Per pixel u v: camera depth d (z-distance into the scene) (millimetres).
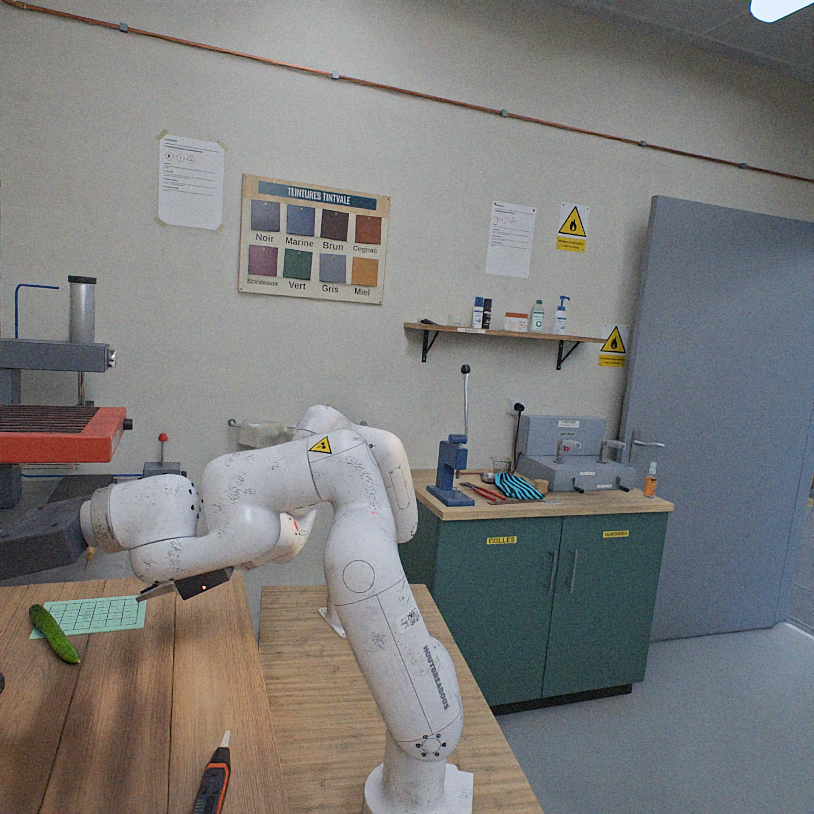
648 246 2658
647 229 2668
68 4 1925
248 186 2180
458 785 804
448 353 2566
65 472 2141
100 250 2066
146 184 2080
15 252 1984
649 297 2684
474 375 2624
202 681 974
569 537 2276
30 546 639
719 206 2726
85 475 2059
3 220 1959
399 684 615
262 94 2158
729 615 3169
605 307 2796
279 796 759
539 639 2307
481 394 2651
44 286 1849
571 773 2090
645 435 2801
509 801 881
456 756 962
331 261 2317
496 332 2414
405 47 2300
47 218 1999
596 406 2869
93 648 1038
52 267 2026
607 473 2501
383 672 615
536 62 2488
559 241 2657
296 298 2314
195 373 2234
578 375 2806
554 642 2334
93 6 1948
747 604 3199
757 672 2837
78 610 1151
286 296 2292
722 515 3038
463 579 2147
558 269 2680
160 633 1101
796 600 3685
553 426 2648
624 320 2843
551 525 2239
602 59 2586
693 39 2655
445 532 2092
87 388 2121
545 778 2056
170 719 882
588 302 2760
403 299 2459
